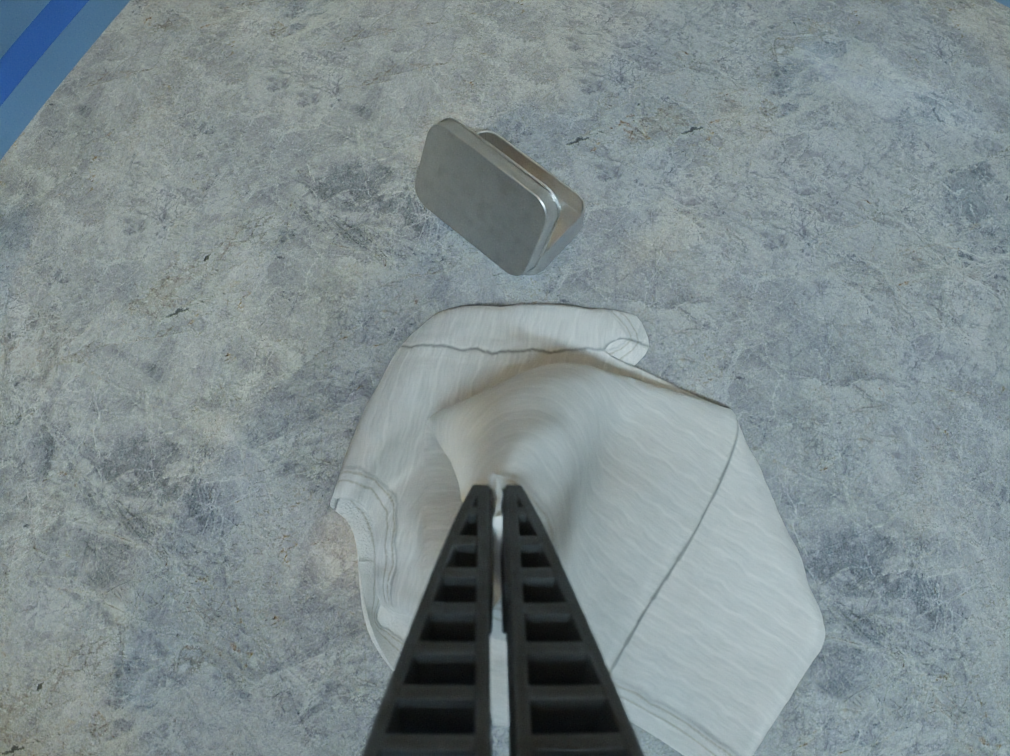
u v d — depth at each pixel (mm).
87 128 496
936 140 476
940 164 470
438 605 158
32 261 466
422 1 518
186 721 383
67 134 495
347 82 498
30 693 388
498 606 345
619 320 434
